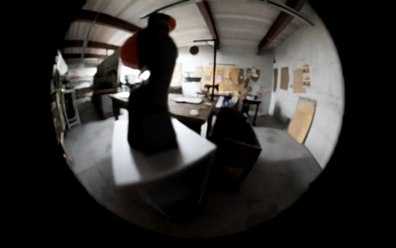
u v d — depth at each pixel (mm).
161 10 1212
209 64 4034
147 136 224
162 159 232
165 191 390
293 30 1092
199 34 3045
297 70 1470
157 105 287
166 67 285
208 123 1347
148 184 146
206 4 1374
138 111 253
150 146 231
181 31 2778
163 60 272
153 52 248
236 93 3850
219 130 758
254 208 229
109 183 309
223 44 3727
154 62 266
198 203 430
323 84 493
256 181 616
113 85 2230
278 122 2300
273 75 3172
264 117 2873
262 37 2325
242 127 895
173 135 284
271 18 1199
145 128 219
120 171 129
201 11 1395
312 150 477
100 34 1494
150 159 220
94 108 2159
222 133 752
